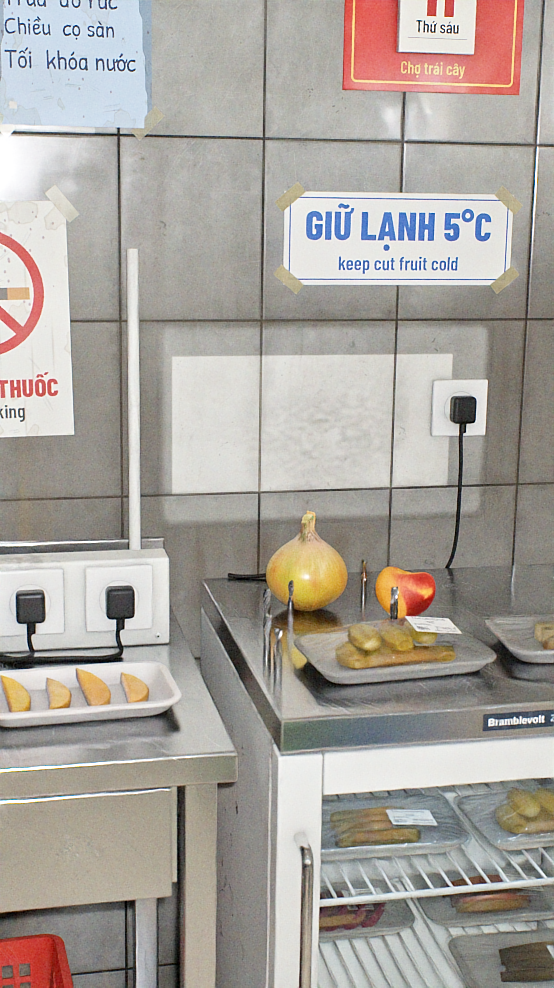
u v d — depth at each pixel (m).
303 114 1.876
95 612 1.701
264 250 1.905
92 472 1.922
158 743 1.429
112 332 1.885
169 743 1.429
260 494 1.981
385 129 1.904
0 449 1.887
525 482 2.066
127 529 1.950
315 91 1.873
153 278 1.881
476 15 1.894
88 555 1.720
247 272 1.907
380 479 2.015
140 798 1.411
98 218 1.848
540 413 2.047
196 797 1.442
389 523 2.033
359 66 1.876
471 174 1.944
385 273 1.947
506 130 1.941
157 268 1.879
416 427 2.010
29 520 1.917
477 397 2.010
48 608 1.687
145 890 1.434
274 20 1.841
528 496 2.072
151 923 2.027
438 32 1.876
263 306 1.922
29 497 1.910
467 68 1.908
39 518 1.920
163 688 1.554
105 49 1.801
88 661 1.672
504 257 1.980
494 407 2.029
